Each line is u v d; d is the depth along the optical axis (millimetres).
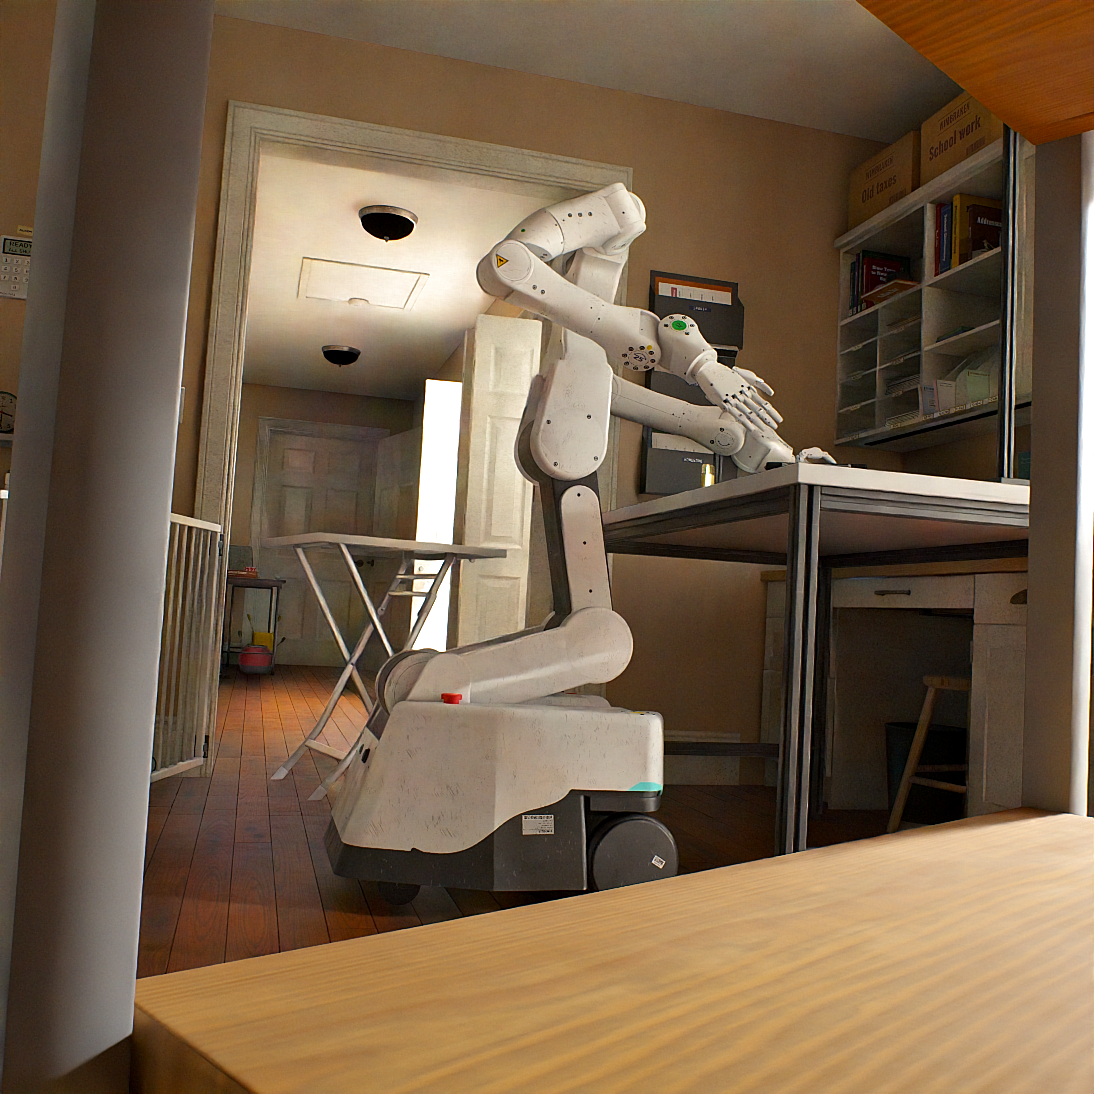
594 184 3772
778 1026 209
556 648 2166
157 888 2024
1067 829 448
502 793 1961
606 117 3813
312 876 2187
